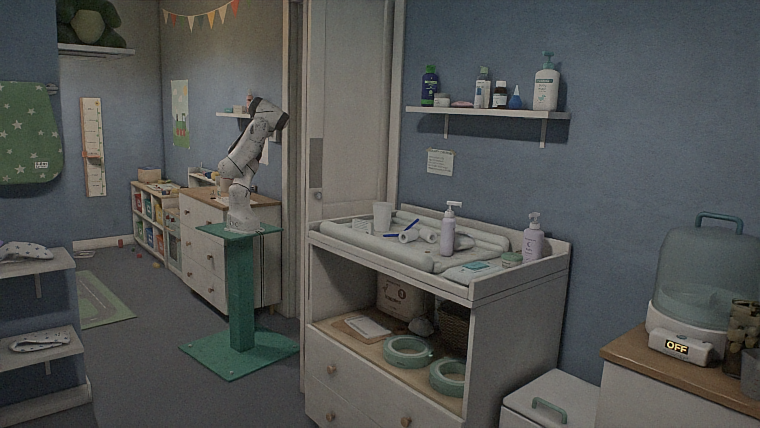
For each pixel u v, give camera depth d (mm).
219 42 3701
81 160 4441
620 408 1149
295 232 3216
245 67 3423
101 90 4446
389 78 2326
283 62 3009
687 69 1395
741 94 1301
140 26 4561
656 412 1086
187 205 3404
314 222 1999
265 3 3135
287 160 3093
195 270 3415
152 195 4292
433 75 2029
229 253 2721
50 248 2060
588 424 1399
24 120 1842
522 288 1542
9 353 1888
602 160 1613
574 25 1635
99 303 3378
